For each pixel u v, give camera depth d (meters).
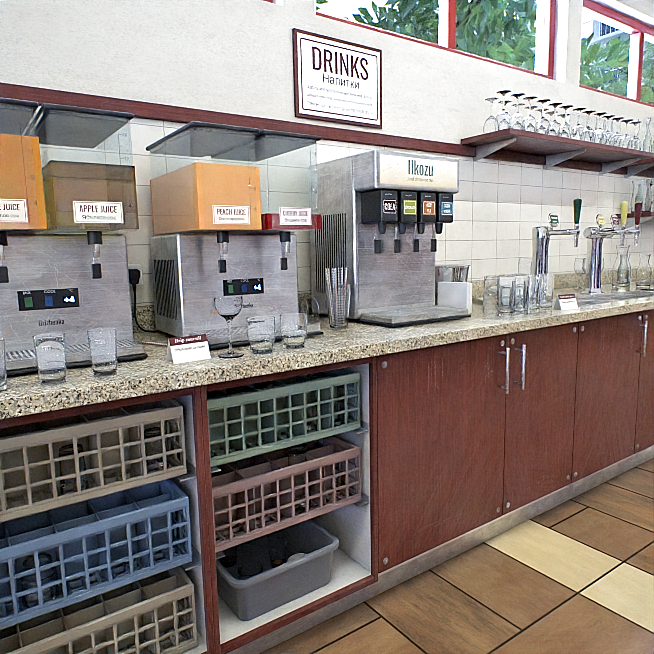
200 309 1.611
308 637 1.636
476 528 2.022
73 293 1.405
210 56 1.921
